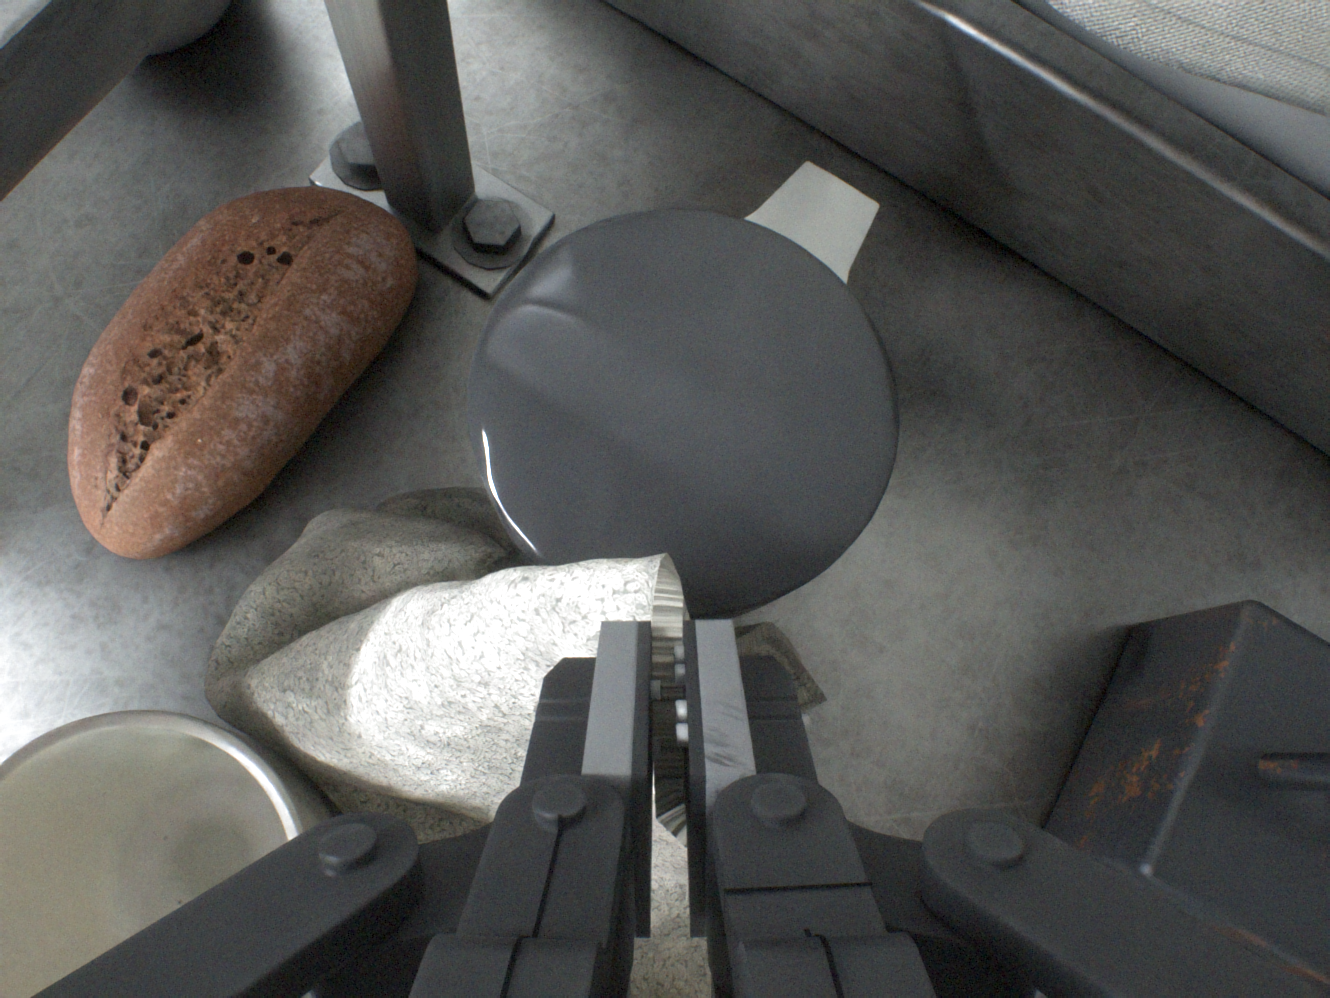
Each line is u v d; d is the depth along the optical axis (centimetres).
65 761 22.7
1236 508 33.6
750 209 34.8
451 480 31.3
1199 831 24.5
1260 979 6.7
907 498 32.6
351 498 30.9
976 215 34.7
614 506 17.2
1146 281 32.5
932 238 35.2
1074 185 30.8
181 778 27.2
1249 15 18.5
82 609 29.3
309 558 25.5
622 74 35.8
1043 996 28.9
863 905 7.6
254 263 28.4
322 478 31.0
